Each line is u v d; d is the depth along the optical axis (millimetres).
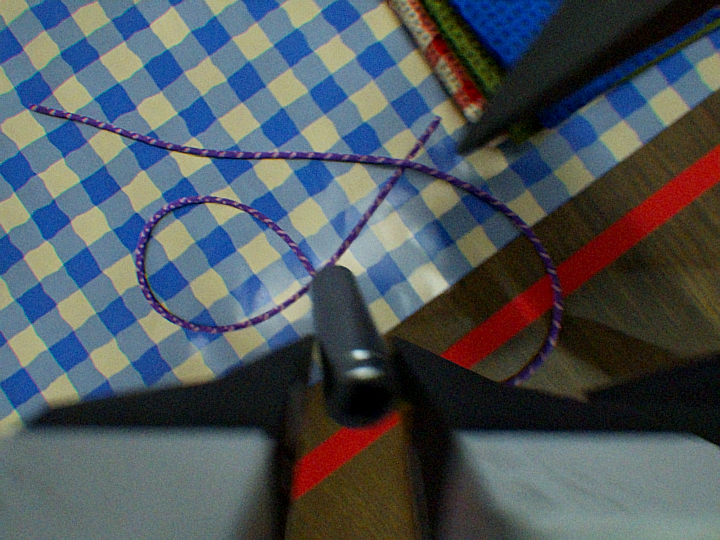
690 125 209
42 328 206
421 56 211
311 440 203
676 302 205
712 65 209
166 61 212
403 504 201
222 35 213
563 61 62
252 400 52
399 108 210
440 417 51
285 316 205
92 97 209
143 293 201
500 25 175
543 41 63
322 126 210
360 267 206
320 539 201
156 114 211
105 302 205
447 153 209
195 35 213
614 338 204
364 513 201
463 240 206
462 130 209
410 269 206
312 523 201
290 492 62
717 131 209
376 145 209
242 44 213
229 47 213
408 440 73
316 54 212
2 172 209
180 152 210
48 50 211
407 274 206
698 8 61
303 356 78
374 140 209
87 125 210
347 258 207
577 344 204
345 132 210
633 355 204
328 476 202
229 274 206
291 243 202
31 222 208
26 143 208
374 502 201
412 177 208
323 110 210
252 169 209
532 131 192
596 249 206
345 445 203
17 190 209
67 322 206
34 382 205
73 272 206
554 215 207
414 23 200
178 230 207
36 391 205
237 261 206
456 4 179
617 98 209
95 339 205
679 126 209
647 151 208
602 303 205
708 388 67
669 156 208
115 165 209
